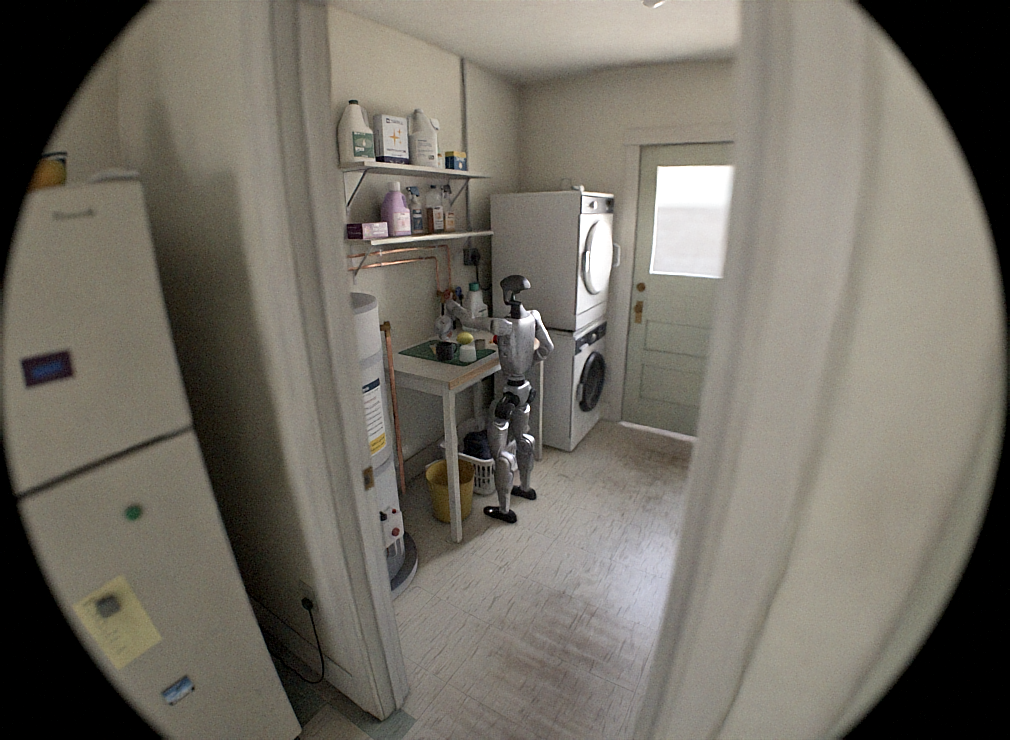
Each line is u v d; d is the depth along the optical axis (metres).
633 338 3.251
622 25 2.035
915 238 0.375
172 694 0.846
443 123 2.512
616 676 1.521
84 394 0.680
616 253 3.135
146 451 0.788
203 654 0.923
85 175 1.146
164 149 1.074
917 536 0.437
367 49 1.962
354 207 2.086
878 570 0.471
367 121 1.939
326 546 1.144
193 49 0.893
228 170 0.930
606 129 2.918
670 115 2.685
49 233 0.590
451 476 2.103
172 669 0.854
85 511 0.694
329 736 1.302
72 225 0.621
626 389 3.396
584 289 2.767
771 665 0.581
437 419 2.930
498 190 3.115
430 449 2.887
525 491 2.570
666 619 0.811
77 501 0.680
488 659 1.606
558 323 2.811
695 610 0.609
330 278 0.942
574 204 2.536
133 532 0.776
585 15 1.934
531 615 1.802
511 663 1.589
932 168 0.347
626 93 2.780
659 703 0.778
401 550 2.004
